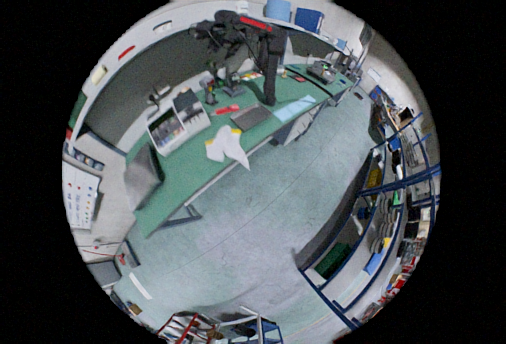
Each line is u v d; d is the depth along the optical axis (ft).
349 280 1.334
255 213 3.927
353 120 5.715
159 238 3.393
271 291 2.800
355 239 2.954
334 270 2.466
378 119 5.628
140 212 1.241
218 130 1.679
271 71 1.121
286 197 4.097
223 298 2.595
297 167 4.452
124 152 1.504
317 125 5.200
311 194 4.119
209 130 1.683
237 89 1.885
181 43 0.706
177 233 3.569
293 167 4.450
